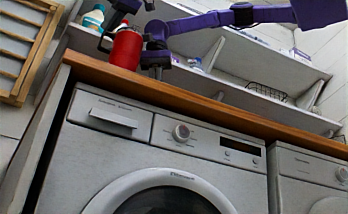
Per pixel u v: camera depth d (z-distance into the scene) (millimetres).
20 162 924
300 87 2544
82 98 1016
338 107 2352
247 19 1533
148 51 1292
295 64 2383
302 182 1299
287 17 1515
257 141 1311
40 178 912
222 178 1142
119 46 1183
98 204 848
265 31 2890
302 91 2576
